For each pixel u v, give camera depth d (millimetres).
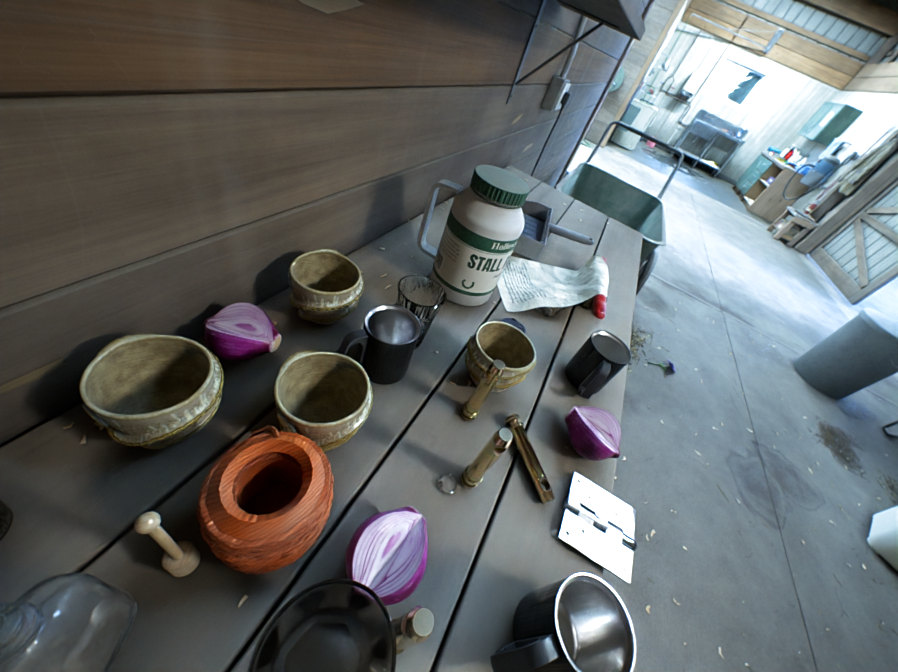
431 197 575
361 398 389
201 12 272
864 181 5538
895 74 6016
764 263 4766
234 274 438
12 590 249
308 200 483
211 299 427
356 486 369
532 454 442
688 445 1825
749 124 8315
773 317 3478
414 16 477
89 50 231
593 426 479
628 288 906
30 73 214
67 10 214
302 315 484
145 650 250
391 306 455
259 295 498
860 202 5349
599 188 2662
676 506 1535
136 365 335
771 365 2749
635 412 1871
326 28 372
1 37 199
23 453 303
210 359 332
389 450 418
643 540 1373
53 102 230
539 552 382
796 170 6642
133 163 284
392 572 287
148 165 294
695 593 1293
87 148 255
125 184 287
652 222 2350
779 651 1244
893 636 1432
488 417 484
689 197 6219
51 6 208
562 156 2522
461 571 346
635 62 5985
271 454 291
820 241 5794
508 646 304
